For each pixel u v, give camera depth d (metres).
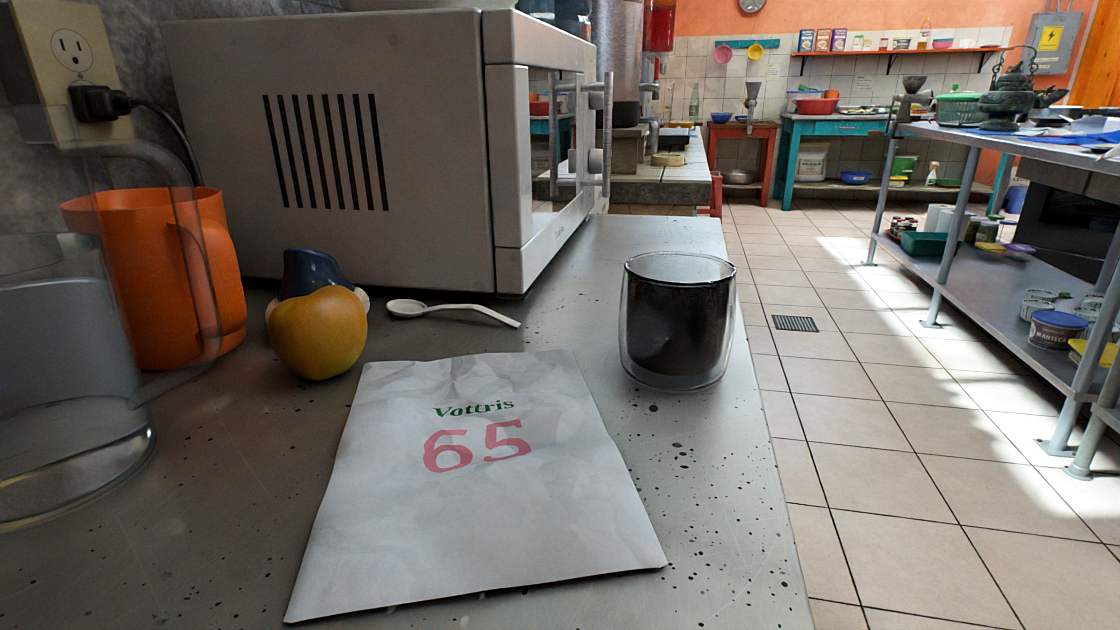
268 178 0.569
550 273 0.670
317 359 0.403
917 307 2.987
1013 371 2.310
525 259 0.553
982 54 5.138
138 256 0.403
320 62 0.513
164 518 0.290
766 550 0.265
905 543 1.450
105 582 0.253
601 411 0.382
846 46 5.347
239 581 0.252
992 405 2.067
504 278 0.554
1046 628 1.219
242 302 0.420
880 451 1.816
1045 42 4.926
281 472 0.324
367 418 0.359
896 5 5.147
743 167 5.942
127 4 0.556
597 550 0.256
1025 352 1.980
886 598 1.295
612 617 0.233
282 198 0.574
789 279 3.446
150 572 0.258
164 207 0.402
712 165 5.484
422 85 0.501
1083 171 2.006
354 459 0.326
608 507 0.279
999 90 2.485
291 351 0.396
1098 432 1.625
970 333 2.667
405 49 0.492
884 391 2.171
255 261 0.610
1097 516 1.532
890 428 1.937
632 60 1.395
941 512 1.553
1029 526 1.500
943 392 2.159
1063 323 1.943
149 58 0.582
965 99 2.763
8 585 0.252
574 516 0.273
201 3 0.639
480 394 0.399
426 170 0.530
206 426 0.370
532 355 0.458
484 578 0.244
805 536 1.476
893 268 3.628
